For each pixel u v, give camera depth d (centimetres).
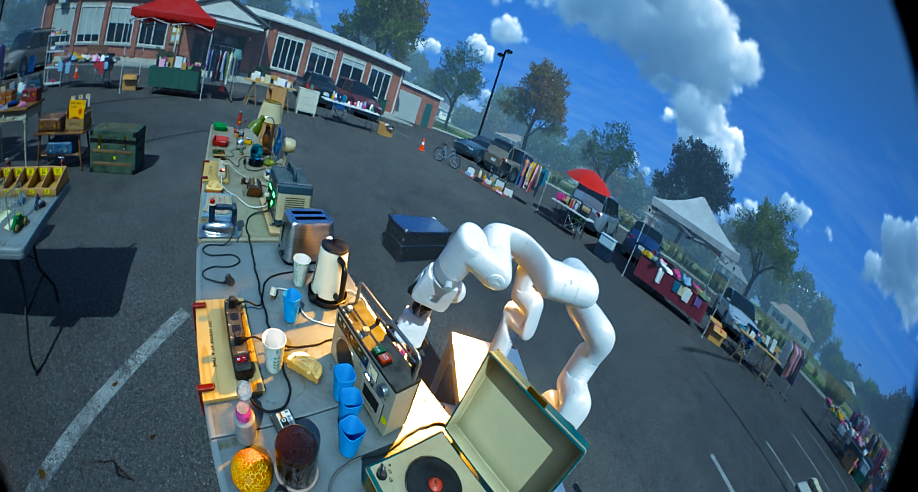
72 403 46.6
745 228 1747.1
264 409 66.3
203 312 78.2
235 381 66.5
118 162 202.5
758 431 252.3
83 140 198.4
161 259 166.7
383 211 463.5
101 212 149.7
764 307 3457.2
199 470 82.7
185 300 154.6
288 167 158.8
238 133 248.3
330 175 513.5
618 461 183.2
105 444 52.4
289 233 121.7
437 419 90.5
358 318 88.8
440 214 568.2
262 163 218.0
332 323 109.1
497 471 68.2
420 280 71.8
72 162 154.6
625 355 351.1
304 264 113.8
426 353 230.7
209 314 79.2
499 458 68.7
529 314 115.6
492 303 345.7
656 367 350.1
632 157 2957.6
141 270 144.9
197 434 95.6
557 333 339.9
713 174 2172.8
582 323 72.7
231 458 49.8
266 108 221.3
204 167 163.6
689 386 329.2
